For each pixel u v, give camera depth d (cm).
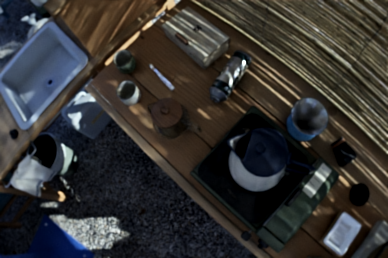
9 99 104.8
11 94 109.5
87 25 90.2
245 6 82.4
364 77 64.4
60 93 102.5
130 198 159.7
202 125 89.9
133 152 169.3
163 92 94.8
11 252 156.4
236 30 97.8
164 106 78.1
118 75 98.9
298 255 74.7
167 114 79.7
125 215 157.1
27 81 121.5
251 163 58.7
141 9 106.1
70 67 119.8
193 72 95.7
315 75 83.0
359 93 70.9
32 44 113.5
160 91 95.0
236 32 98.6
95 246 153.6
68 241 154.5
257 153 59.0
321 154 82.7
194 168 80.1
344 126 84.2
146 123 92.3
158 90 95.2
